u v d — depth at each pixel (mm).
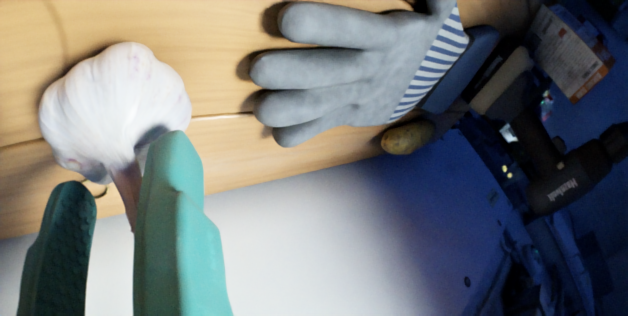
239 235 215
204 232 53
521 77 227
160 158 56
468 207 440
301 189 280
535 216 760
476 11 159
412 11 134
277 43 114
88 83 51
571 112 1784
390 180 367
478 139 690
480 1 149
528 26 229
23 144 65
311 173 302
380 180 355
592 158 171
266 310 184
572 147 1835
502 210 527
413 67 158
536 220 730
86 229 63
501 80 247
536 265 581
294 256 227
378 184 348
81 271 53
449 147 566
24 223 92
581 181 184
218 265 54
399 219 324
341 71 123
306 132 164
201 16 82
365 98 169
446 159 514
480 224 426
